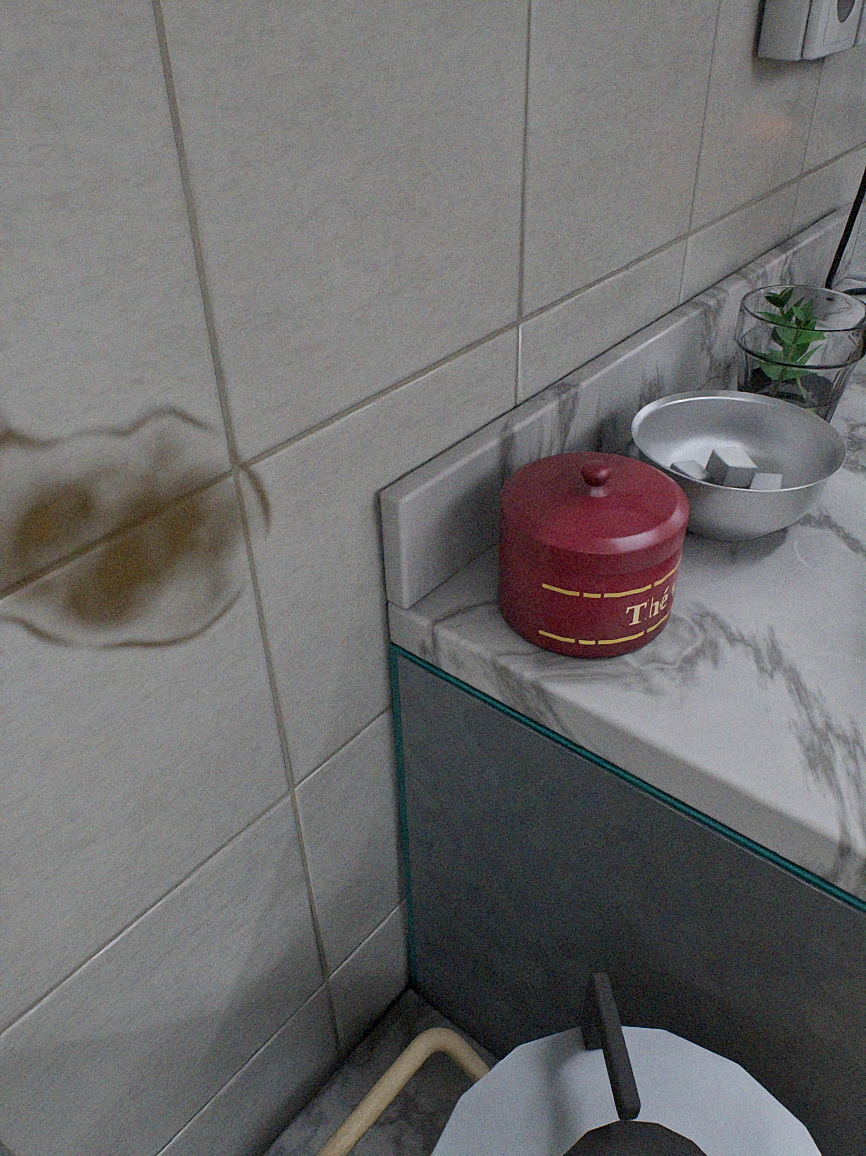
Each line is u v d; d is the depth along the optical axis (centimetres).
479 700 47.2
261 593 41.7
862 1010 39.5
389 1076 46.2
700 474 53.2
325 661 47.5
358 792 55.5
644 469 45.7
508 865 53.3
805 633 46.0
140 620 36.4
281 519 40.7
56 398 29.8
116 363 31.1
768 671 43.9
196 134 30.1
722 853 40.5
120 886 41.5
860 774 38.6
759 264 70.6
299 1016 60.7
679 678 43.6
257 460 38.4
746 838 39.8
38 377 29.1
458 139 40.3
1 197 26.0
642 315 61.0
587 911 50.1
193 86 29.4
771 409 55.3
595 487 43.4
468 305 45.5
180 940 46.8
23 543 30.8
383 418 43.7
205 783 43.6
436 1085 66.6
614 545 40.9
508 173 44.0
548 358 53.5
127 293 30.4
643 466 46.0
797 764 39.2
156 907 44.3
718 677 43.6
